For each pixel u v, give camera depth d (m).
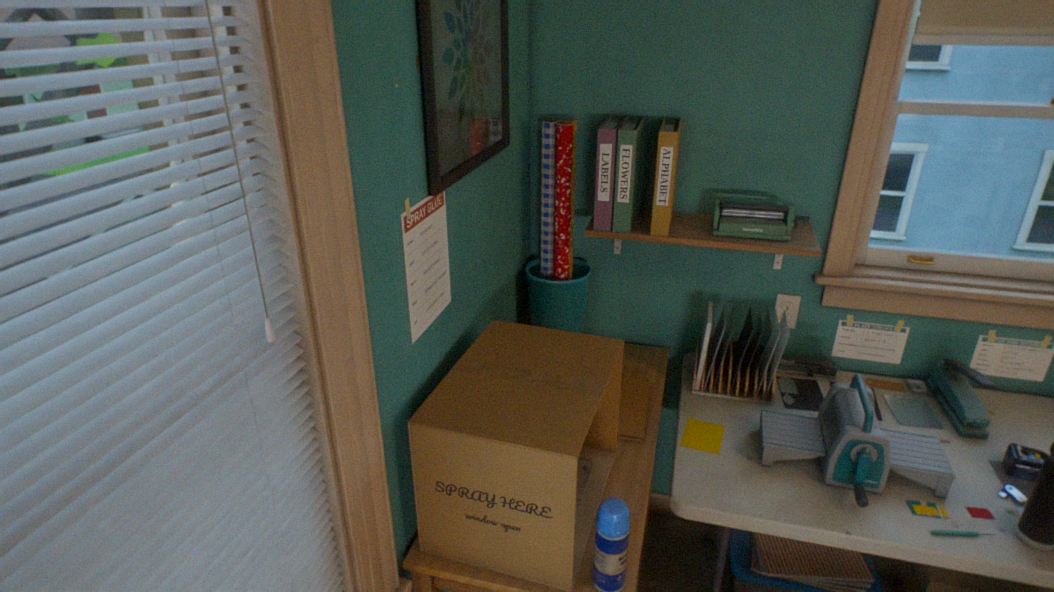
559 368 1.418
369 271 1.104
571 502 1.188
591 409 1.275
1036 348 1.885
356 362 1.063
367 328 1.073
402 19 1.120
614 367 1.572
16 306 0.543
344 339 1.017
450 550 1.348
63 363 0.586
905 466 1.524
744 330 1.930
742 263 2.015
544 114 1.990
